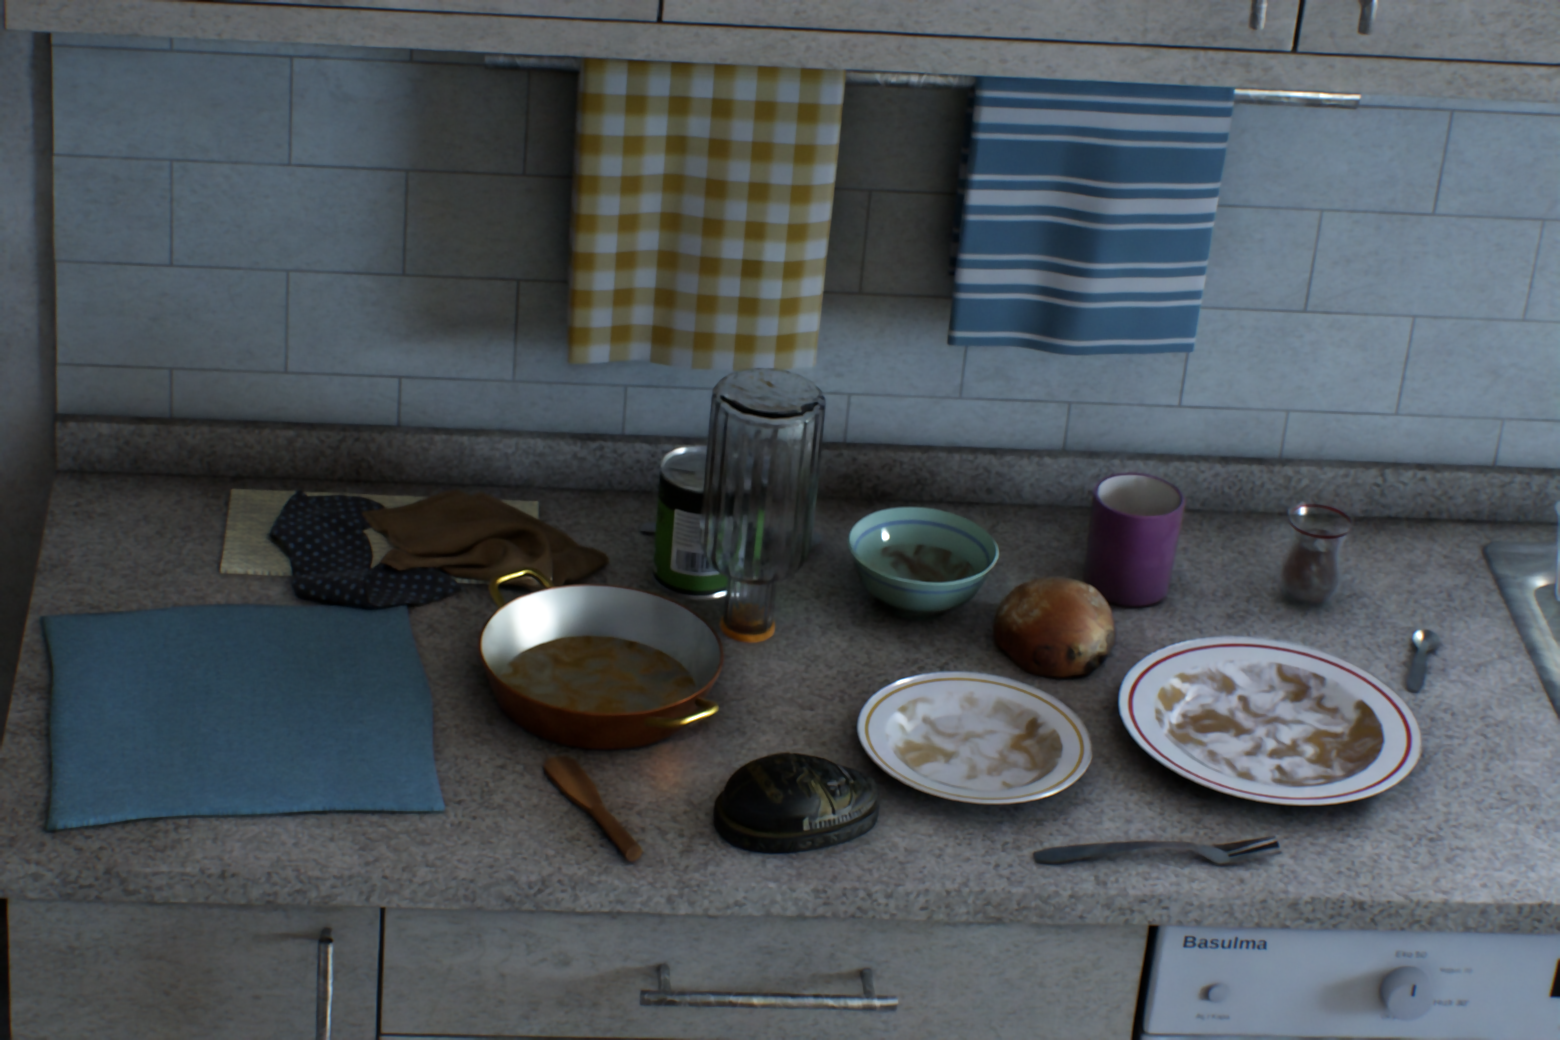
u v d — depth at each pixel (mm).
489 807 2882
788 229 3138
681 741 2985
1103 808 2949
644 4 2761
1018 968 2917
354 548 3191
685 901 2825
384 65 3125
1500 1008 2963
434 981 2883
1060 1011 2941
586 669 3056
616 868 2825
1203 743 3034
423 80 3134
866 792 2899
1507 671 3182
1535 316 3322
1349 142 3223
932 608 3143
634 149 3096
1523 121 3225
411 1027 2904
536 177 3186
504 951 2874
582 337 3181
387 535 3222
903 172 3208
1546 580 3329
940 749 2994
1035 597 3115
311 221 3192
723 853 2854
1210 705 3087
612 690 3033
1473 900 2879
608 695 3026
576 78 3143
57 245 3187
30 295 3217
